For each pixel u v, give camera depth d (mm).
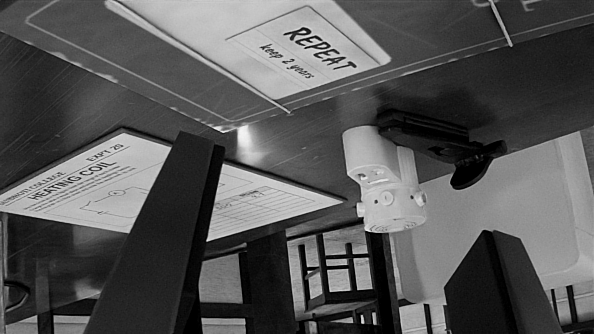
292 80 354
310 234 1802
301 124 486
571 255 1632
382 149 505
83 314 2332
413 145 506
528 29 323
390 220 541
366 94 447
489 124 528
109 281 73
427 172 638
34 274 870
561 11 307
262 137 501
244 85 350
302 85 362
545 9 304
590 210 1847
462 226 1815
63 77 364
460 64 416
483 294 108
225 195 623
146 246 80
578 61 424
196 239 87
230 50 314
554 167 1682
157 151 492
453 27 316
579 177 1813
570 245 1637
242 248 1898
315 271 4866
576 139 1912
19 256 761
